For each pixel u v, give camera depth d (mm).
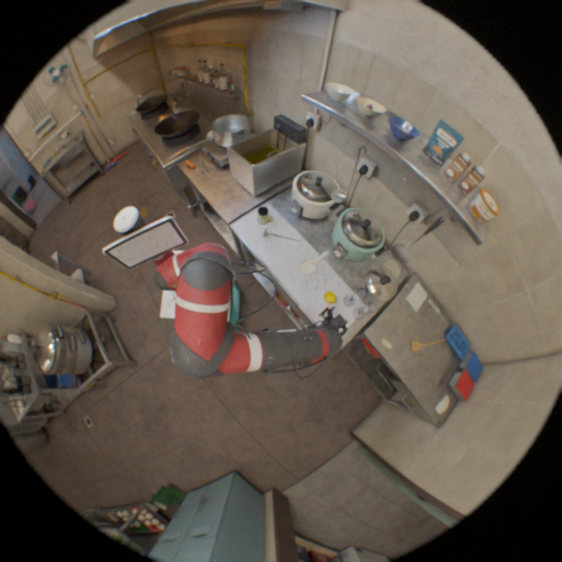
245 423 1507
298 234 1198
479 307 774
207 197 1280
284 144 1158
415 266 1093
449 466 464
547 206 233
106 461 1152
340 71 640
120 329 1723
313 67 714
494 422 437
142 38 1164
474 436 492
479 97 268
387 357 942
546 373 268
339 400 1595
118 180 2419
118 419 1392
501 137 296
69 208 2261
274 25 584
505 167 351
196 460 1336
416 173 545
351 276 1123
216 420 1502
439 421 791
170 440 1388
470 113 348
